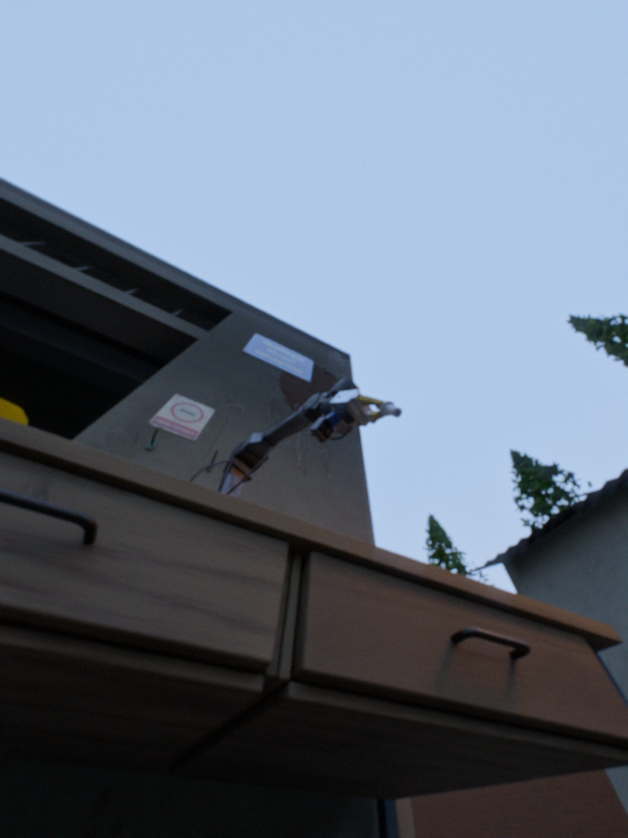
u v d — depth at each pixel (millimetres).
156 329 2082
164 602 255
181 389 1597
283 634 301
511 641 357
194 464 1260
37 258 1931
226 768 483
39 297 1982
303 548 370
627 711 401
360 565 387
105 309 2014
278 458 1536
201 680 245
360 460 1881
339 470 1699
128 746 404
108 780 583
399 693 292
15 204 2406
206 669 251
